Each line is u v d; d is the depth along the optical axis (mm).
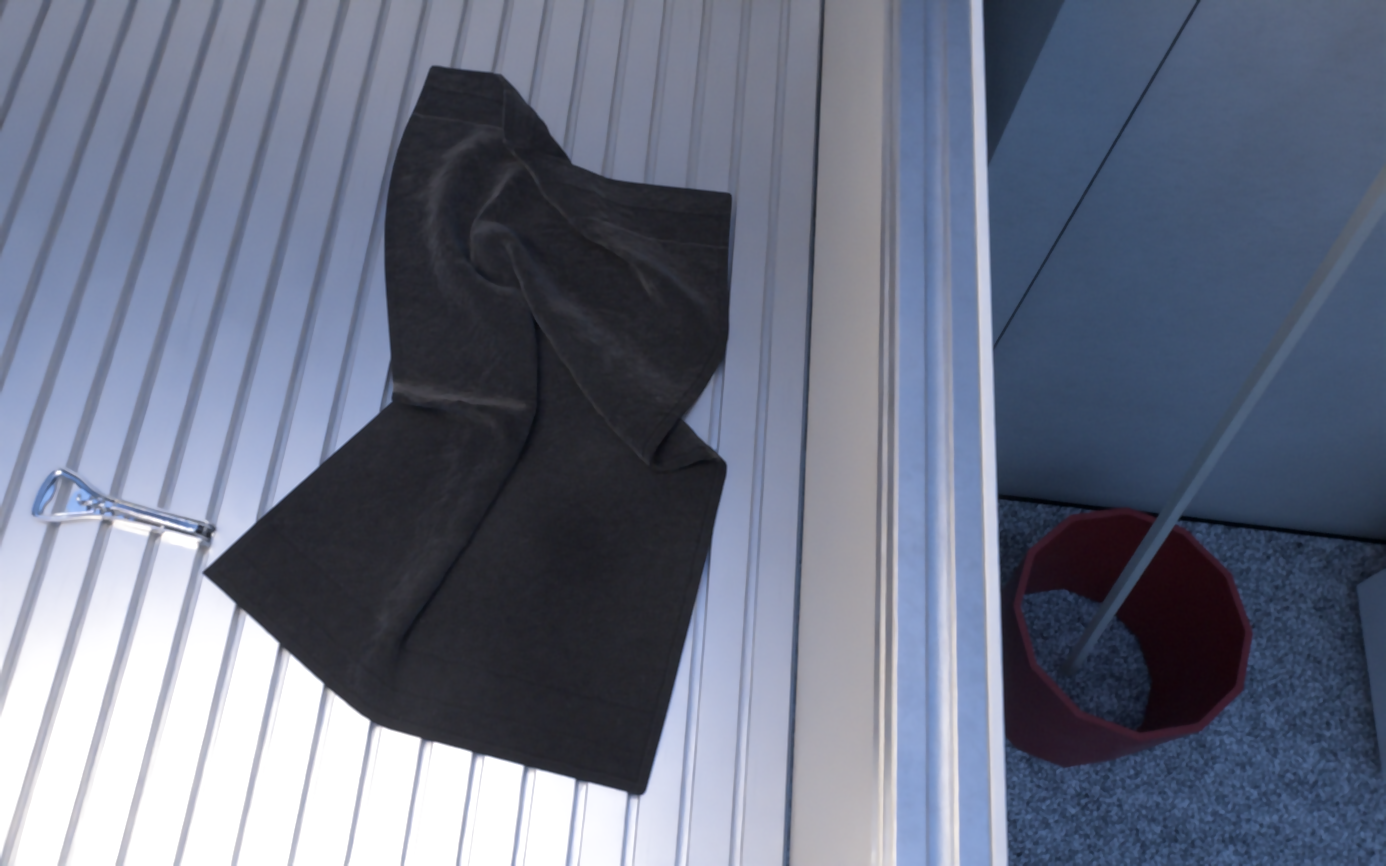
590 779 1050
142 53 1335
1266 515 2042
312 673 1069
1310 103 1208
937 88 677
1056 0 1142
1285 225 1376
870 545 826
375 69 1350
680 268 1266
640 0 1420
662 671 1093
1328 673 1975
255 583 1098
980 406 587
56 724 1039
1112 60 1174
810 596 1073
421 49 1367
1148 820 1856
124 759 1032
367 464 1153
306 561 1110
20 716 1039
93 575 1106
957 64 673
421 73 1352
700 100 1382
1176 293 1510
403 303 1227
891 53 705
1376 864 1855
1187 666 1827
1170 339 1601
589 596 1117
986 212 633
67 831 1006
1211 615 1766
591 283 1253
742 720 1097
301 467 1151
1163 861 1832
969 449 576
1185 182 1328
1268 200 1342
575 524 1144
